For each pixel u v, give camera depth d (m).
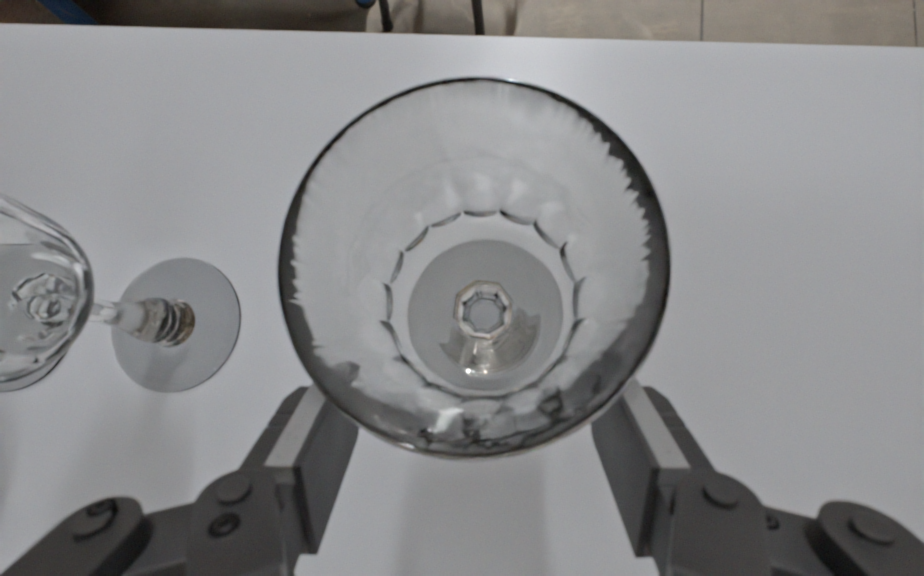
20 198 0.289
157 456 0.254
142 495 0.251
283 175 0.277
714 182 0.255
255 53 0.293
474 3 0.934
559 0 1.115
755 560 0.061
